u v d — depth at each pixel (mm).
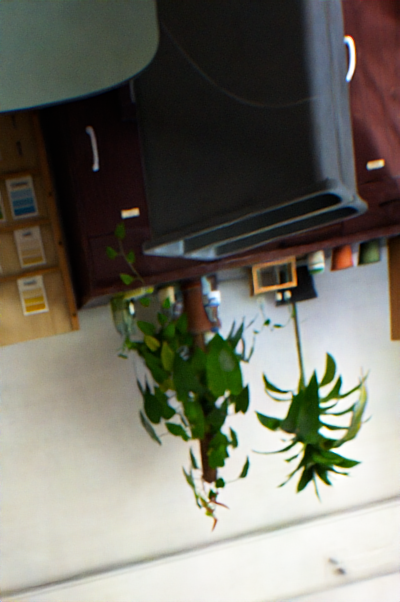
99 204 2071
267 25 1265
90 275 2130
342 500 2955
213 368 2077
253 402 2742
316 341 2704
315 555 2898
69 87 763
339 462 2391
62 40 744
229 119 1357
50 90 762
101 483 2745
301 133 1298
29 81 757
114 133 2016
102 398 2634
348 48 2048
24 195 2276
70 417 2637
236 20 1290
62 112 1972
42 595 2745
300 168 1321
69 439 2664
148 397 2314
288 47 1261
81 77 759
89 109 1985
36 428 2628
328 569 2928
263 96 1313
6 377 2547
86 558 2840
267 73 1295
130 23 732
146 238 2126
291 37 1253
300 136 1301
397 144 2161
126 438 2702
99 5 729
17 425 2612
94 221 2085
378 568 2973
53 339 2531
